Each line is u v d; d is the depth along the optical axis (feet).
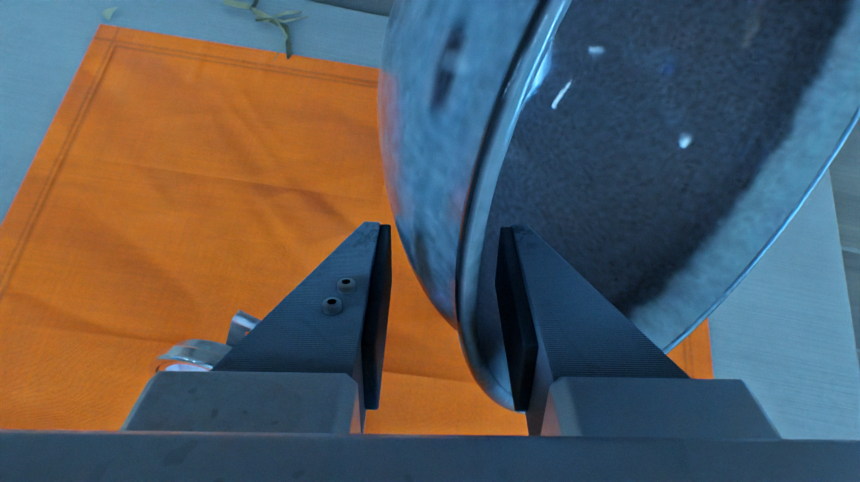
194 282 0.683
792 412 0.704
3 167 0.723
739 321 0.748
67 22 0.827
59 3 0.840
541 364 0.239
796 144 0.442
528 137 0.483
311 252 0.715
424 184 0.243
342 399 0.194
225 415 0.185
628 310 0.448
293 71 0.829
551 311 0.256
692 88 0.476
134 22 0.841
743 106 0.463
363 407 0.259
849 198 1.152
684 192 0.489
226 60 0.824
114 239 0.694
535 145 0.486
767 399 0.707
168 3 0.862
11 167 0.724
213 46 0.832
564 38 0.462
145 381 0.630
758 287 0.772
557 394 0.202
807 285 0.782
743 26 0.439
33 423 0.601
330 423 0.184
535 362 0.250
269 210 0.733
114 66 0.798
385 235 0.319
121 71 0.796
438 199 0.240
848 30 0.394
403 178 0.256
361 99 0.822
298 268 0.705
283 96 0.809
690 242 0.474
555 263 0.294
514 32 0.193
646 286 0.463
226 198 0.733
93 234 0.694
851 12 0.386
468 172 0.215
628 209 0.497
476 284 0.222
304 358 0.223
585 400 0.196
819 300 0.774
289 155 0.770
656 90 0.484
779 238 0.809
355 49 0.866
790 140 0.444
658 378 0.206
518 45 0.177
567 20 0.453
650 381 0.205
